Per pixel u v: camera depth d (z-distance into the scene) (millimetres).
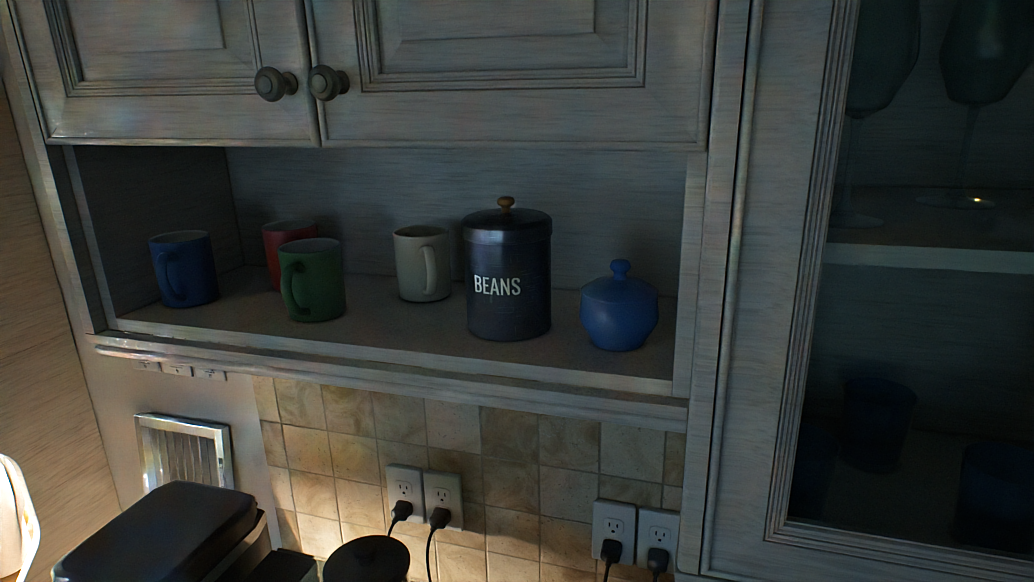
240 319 852
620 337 705
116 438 1387
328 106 649
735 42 474
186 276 883
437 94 607
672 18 529
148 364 1272
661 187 847
